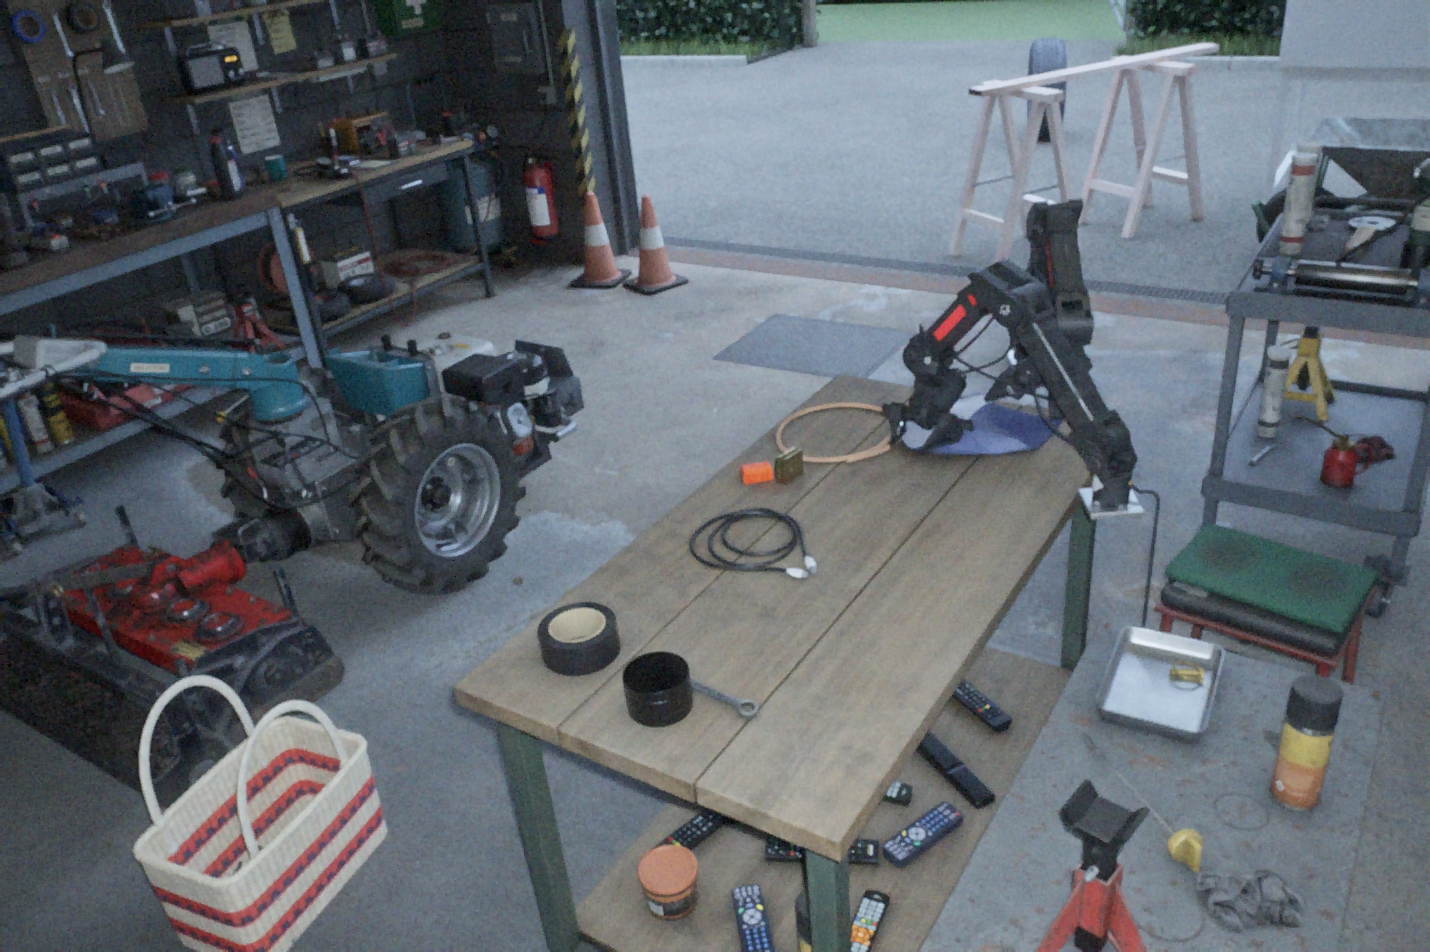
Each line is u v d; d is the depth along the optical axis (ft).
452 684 9.491
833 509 6.348
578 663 5.177
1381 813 7.369
